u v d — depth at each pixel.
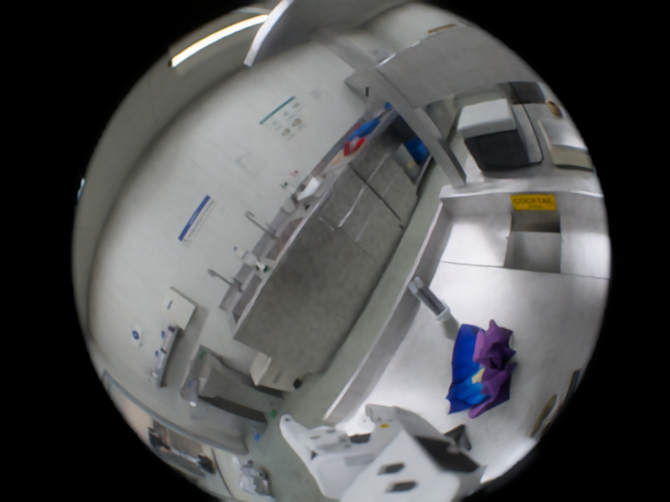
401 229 2.202
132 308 1.300
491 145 0.437
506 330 0.281
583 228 0.192
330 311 1.755
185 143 1.501
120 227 1.190
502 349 0.249
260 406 1.765
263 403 1.783
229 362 1.890
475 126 0.423
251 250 1.993
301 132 2.141
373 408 0.138
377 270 2.068
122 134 0.616
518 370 0.223
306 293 1.640
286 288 1.558
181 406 1.504
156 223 1.455
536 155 0.373
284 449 1.423
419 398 0.337
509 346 0.254
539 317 0.241
